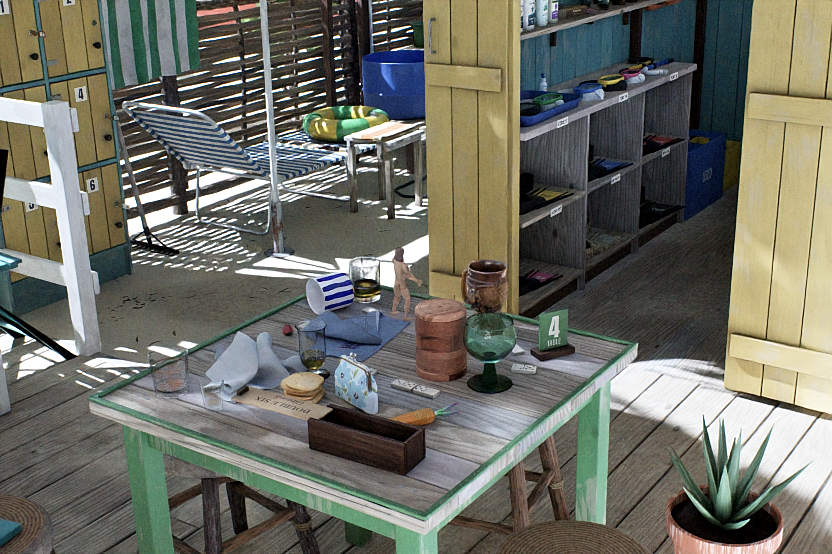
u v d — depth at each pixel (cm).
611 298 476.7
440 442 210.5
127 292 498.2
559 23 448.9
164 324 461.6
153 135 561.5
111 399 231.0
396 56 711.9
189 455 226.5
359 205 616.0
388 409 223.7
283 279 508.3
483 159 416.8
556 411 220.1
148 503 237.1
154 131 561.4
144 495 236.9
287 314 272.3
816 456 348.1
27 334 416.0
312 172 683.4
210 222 587.6
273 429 217.0
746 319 375.7
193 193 611.9
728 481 262.3
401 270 262.7
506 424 216.5
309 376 228.5
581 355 245.6
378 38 726.9
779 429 365.0
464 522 286.7
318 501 208.2
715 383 397.8
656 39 584.8
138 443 232.5
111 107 491.4
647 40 575.8
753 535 270.6
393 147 580.2
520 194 447.4
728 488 263.9
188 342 443.7
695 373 405.8
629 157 515.3
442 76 413.4
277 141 638.5
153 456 235.6
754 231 364.9
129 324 462.6
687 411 378.4
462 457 205.1
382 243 553.5
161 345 442.4
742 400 384.9
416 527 187.0
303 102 681.2
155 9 560.4
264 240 562.6
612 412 379.1
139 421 222.8
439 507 188.4
